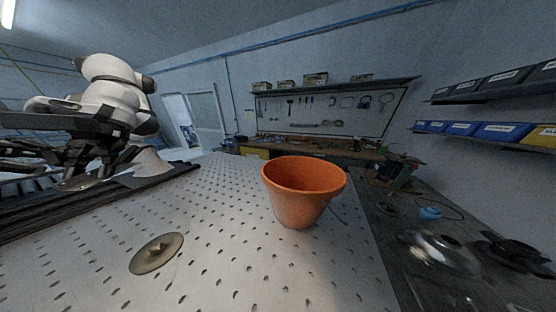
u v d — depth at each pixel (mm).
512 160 489
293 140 1905
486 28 700
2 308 229
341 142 1720
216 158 1053
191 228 395
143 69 2766
